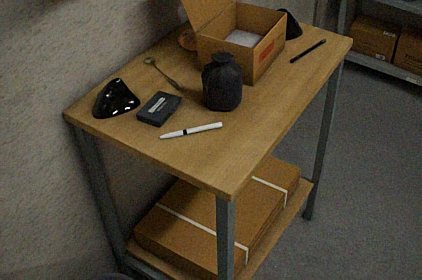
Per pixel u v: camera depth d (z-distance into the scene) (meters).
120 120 1.002
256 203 1.445
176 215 1.422
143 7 1.148
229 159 0.901
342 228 1.709
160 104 1.010
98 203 1.257
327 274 1.562
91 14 1.003
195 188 1.503
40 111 0.979
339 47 1.193
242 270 1.358
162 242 1.348
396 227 1.690
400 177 1.883
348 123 2.160
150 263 1.390
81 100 1.063
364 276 1.541
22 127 0.948
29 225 1.070
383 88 2.358
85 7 0.978
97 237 1.347
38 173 1.040
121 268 1.487
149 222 1.406
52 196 1.111
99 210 1.308
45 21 0.897
